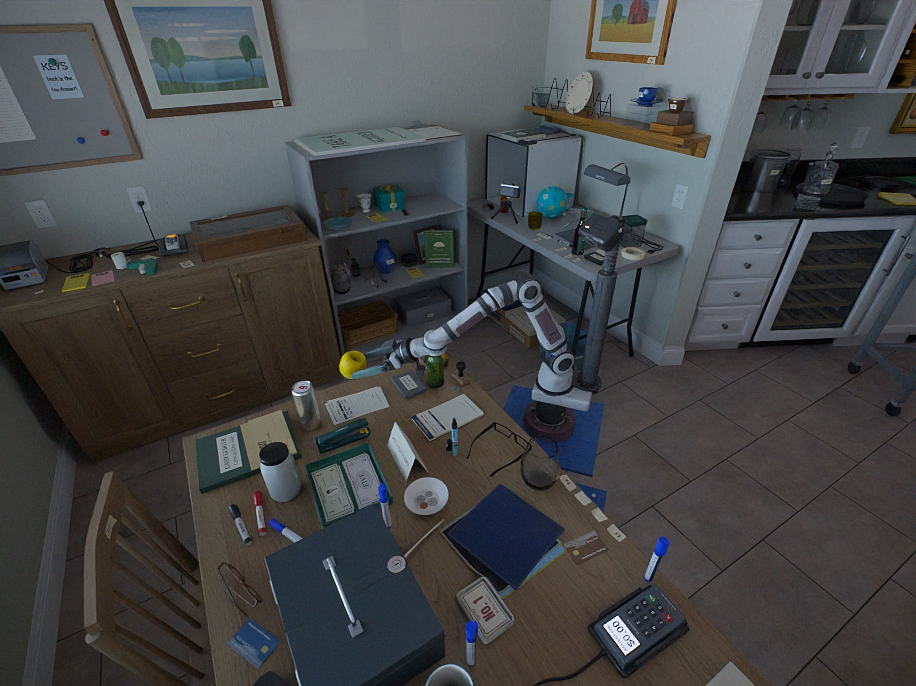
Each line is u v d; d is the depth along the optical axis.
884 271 2.566
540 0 2.678
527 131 2.775
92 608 0.825
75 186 2.032
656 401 2.546
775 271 2.556
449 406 1.417
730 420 2.424
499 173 3.044
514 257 3.217
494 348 2.970
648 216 2.572
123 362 2.053
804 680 1.475
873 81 2.252
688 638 0.892
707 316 2.681
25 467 1.799
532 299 1.245
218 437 1.311
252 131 2.269
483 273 3.233
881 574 1.750
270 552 1.045
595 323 1.358
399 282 2.721
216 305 2.137
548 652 0.875
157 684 0.934
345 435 1.300
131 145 2.047
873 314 2.739
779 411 2.472
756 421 2.413
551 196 2.663
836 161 2.768
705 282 2.555
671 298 2.602
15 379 1.956
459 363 1.492
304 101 2.320
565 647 0.881
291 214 2.283
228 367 2.313
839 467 2.164
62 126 1.911
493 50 2.680
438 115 2.702
